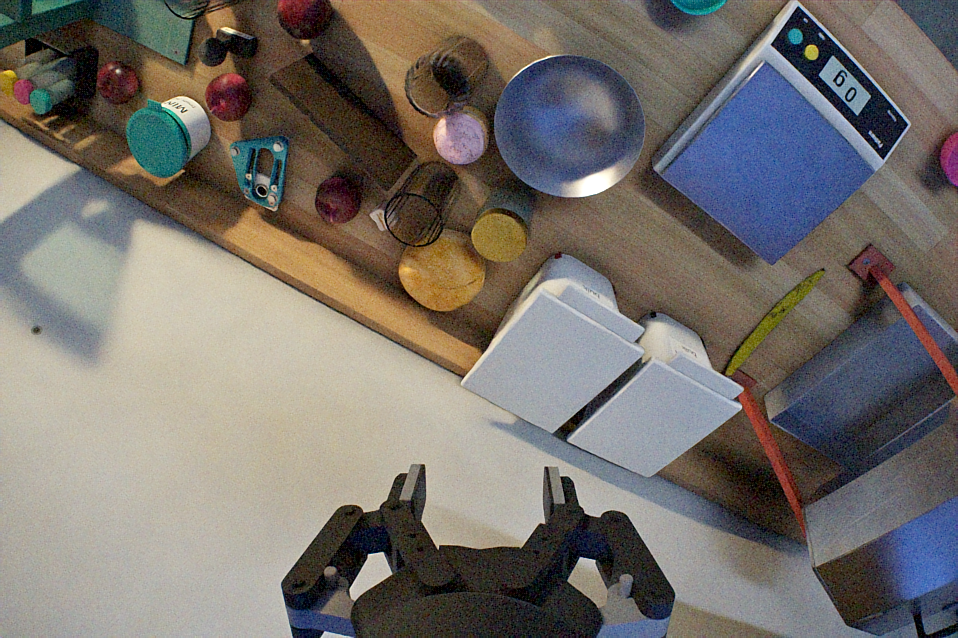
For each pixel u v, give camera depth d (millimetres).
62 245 543
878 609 451
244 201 709
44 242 532
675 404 601
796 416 751
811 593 780
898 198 512
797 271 604
